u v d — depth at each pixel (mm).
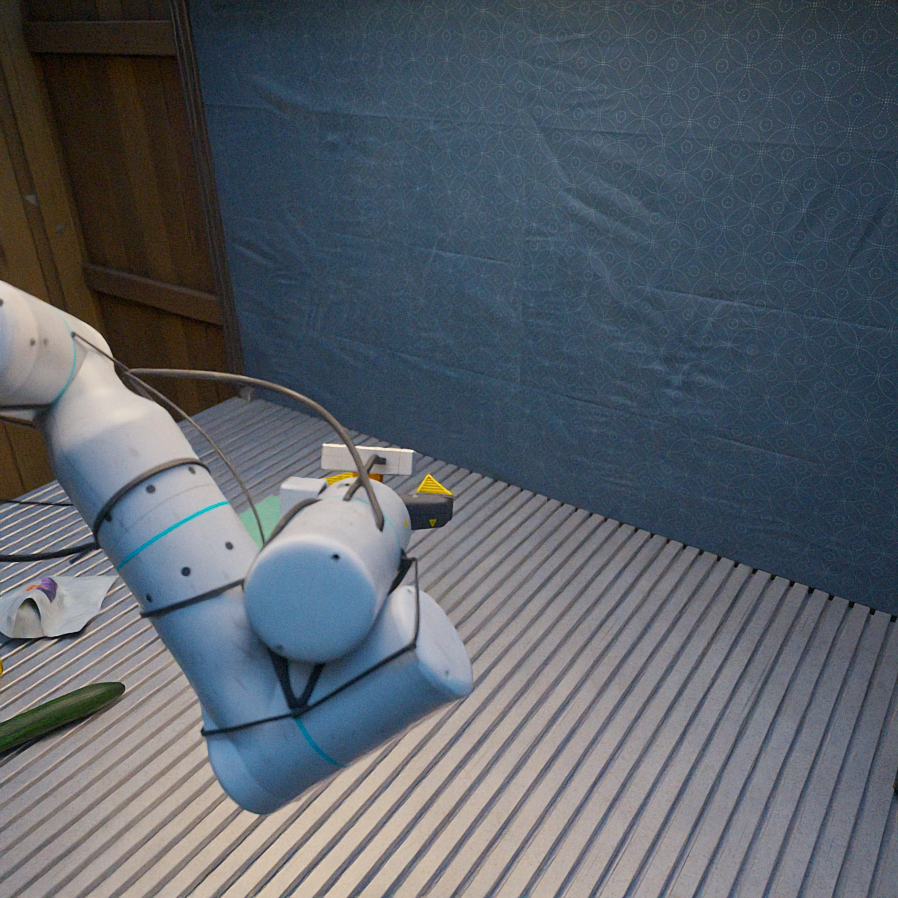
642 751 1034
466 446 1645
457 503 1557
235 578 625
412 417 1703
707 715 1083
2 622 1217
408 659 583
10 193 2187
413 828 955
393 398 1713
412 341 1612
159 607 617
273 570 561
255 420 1891
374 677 589
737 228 1147
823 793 973
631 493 1450
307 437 1810
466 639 1227
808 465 1232
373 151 1472
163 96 1924
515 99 1265
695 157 1141
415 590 635
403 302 1582
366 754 620
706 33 1066
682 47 1091
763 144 1081
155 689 1143
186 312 2186
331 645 568
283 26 1474
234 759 617
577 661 1176
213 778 1013
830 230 1077
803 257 1111
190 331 2264
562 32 1178
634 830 947
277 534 644
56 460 629
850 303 1100
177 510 622
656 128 1156
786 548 1312
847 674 1160
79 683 1155
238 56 1569
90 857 919
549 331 1409
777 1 1004
